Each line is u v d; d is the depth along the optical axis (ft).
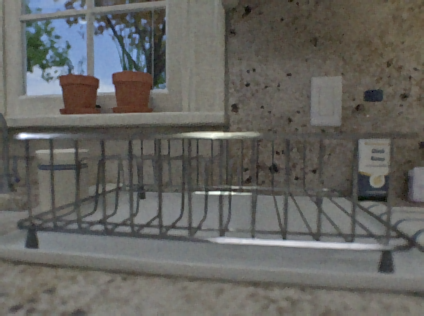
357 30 2.113
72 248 1.092
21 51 2.895
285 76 2.219
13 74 2.884
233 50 2.272
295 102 2.219
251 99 2.273
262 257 1.017
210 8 2.305
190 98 2.395
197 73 2.355
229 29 2.334
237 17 2.250
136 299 0.767
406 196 2.128
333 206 1.793
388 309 0.711
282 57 2.214
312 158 2.224
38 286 0.826
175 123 2.179
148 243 1.156
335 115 2.160
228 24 2.332
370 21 2.094
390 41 2.080
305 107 2.209
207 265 0.856
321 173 0.843
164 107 2.644
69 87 2.346
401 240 1.057
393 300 0.751
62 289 0.812
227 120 2.220
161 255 1.035
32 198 2.120
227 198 1.982
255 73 2.255
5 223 1.453
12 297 0.763
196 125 2.218
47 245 1.120
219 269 0.852
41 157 1.595
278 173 2.274
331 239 1.195
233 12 2.253
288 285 0.842
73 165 1.646
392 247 0.822
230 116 2.308
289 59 2.206
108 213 1.627
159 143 0.919
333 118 2.164
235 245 1.136
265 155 2.282
